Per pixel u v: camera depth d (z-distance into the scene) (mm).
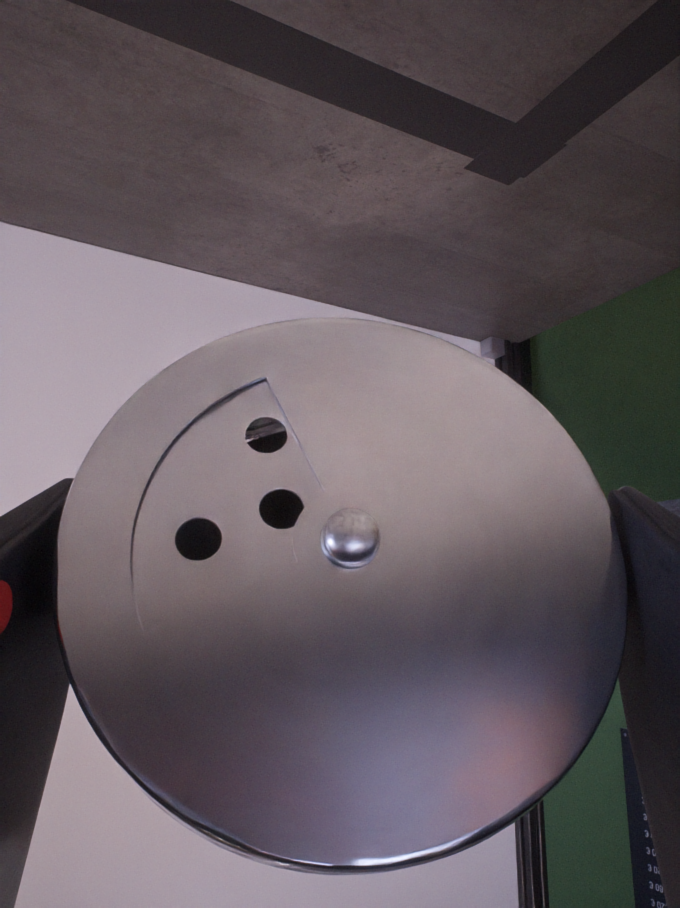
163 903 520
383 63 401
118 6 366
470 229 564
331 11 368
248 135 460
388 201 529
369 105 432
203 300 632
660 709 75
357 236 576
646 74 407
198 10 368
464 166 488
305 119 445
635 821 1862
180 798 66
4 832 72
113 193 523
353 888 590
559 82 413
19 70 410
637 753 80
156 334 605
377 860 65
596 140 462
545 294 672
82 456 555
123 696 69
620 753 1934
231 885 545
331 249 596
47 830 494
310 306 686
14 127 456
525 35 381
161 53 396
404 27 377
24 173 502
